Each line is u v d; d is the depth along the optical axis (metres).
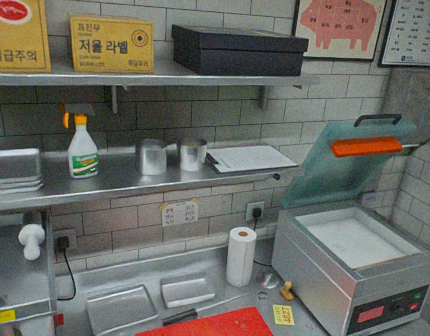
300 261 1.542
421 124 1.773
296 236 1.550
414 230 2.043
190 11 1.273
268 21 1.400
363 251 1.522
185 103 1.397
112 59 1.001
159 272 1.635
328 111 1.685
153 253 1.608
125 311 1.451
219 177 1.248
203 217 1.639
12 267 1.030
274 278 1.686
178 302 1.490
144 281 1.617
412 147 2.001
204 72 1.092
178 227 1.607
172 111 1.389
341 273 1.321
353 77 1.665
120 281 1.571
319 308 1.458
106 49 0.986
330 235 1.609
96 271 1.505
